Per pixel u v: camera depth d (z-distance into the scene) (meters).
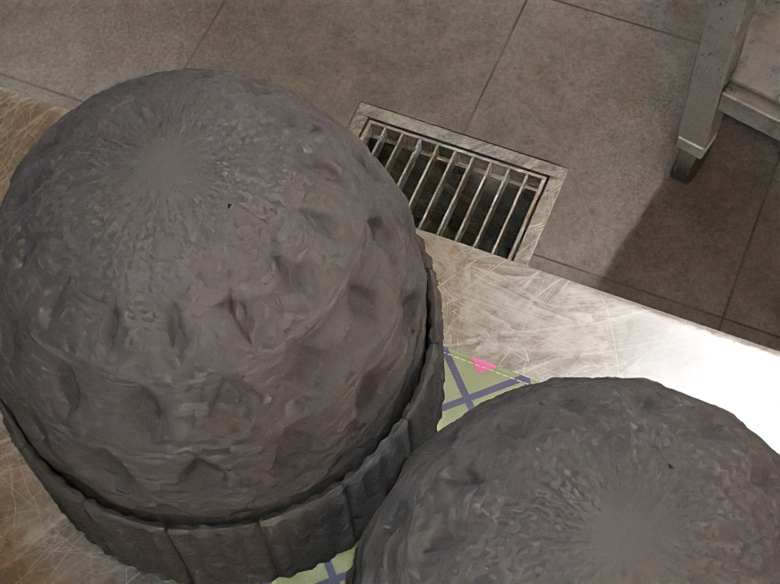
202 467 0.620
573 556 0.507
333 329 0.604
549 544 0.510
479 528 0.523
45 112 0.873
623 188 1.891
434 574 0.529
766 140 1.919
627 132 1.933
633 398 0.561
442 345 0.751
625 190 1.889
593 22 2.022
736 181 1.890
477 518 0.526
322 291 0.599
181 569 0.701
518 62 1.994
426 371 0.688
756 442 0.563
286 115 0.624
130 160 0.595
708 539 0.508
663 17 2.022
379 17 2.040
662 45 1.999
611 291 1.819
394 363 0.640
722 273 1.826
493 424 0.565
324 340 0.603
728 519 0.514
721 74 1.676
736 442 0.548
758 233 1.852
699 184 1.890
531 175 1.907
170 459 0.611
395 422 0.690
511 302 0.800
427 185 2.051
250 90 0.637
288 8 2.054
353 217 0.615
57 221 0.592
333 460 0.646
